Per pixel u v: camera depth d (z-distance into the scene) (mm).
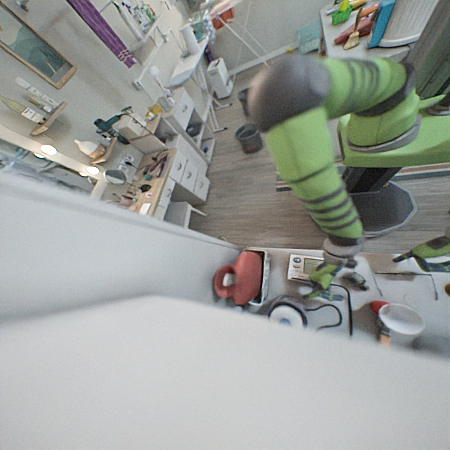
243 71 3093
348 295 488
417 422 62
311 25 2474
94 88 1293
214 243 417
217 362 88
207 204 2057
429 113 487
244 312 604
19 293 121
